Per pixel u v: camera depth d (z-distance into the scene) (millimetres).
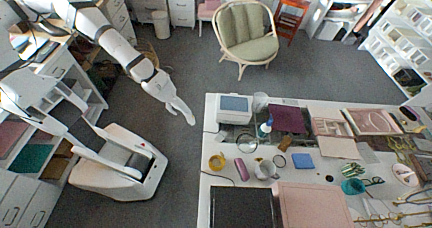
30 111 817
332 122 1065
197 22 3419
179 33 3150
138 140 1486
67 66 1432
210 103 1094
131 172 1248
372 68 2934
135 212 1497
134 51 634
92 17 589
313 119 1036
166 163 1633
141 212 1500
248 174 808
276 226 589
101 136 1248
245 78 2575
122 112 2082
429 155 953
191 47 2927
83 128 1063
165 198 1577
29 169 1283
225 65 2715
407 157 968
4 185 1032
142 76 631
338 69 2858
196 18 3442
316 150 954
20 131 1185
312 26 3287
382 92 2603
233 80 2532
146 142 1523
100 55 2447
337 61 2985
